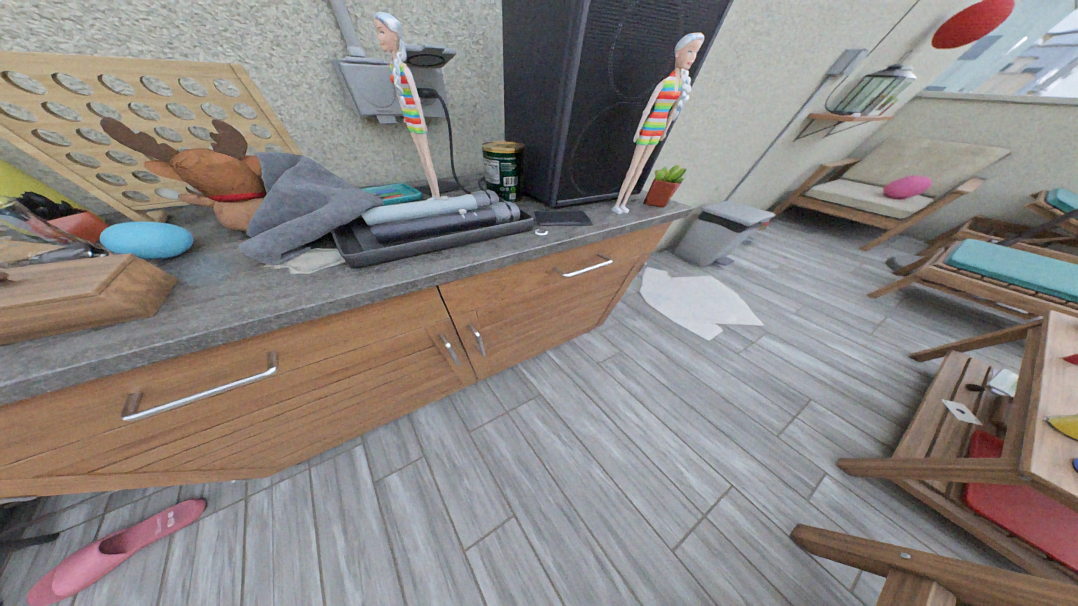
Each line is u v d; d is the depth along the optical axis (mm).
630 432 868
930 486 684
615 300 900
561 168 448
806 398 995
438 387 737
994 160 1722
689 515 707
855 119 1233
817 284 1598
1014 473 529
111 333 244
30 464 291
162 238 314
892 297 1529
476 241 405
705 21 353
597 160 467
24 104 271
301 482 725
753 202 1999
